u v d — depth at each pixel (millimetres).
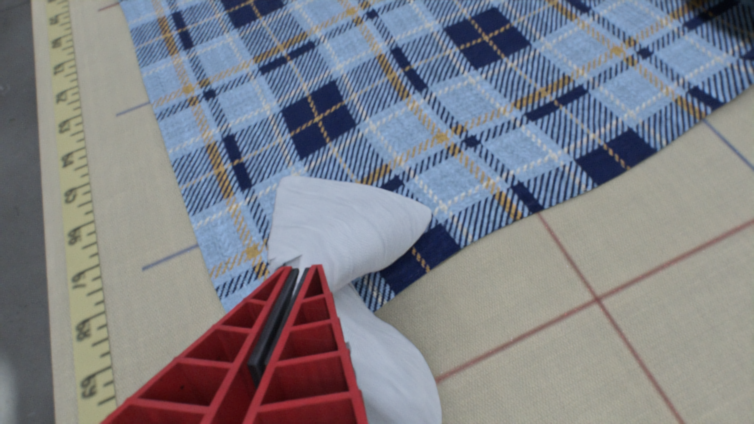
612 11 213
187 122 206
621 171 172
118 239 182
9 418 980
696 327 145
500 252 164
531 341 148
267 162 192
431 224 170
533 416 138
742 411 133
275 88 211
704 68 191
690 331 145
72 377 158
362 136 193
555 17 214
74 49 239
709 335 144
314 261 101
